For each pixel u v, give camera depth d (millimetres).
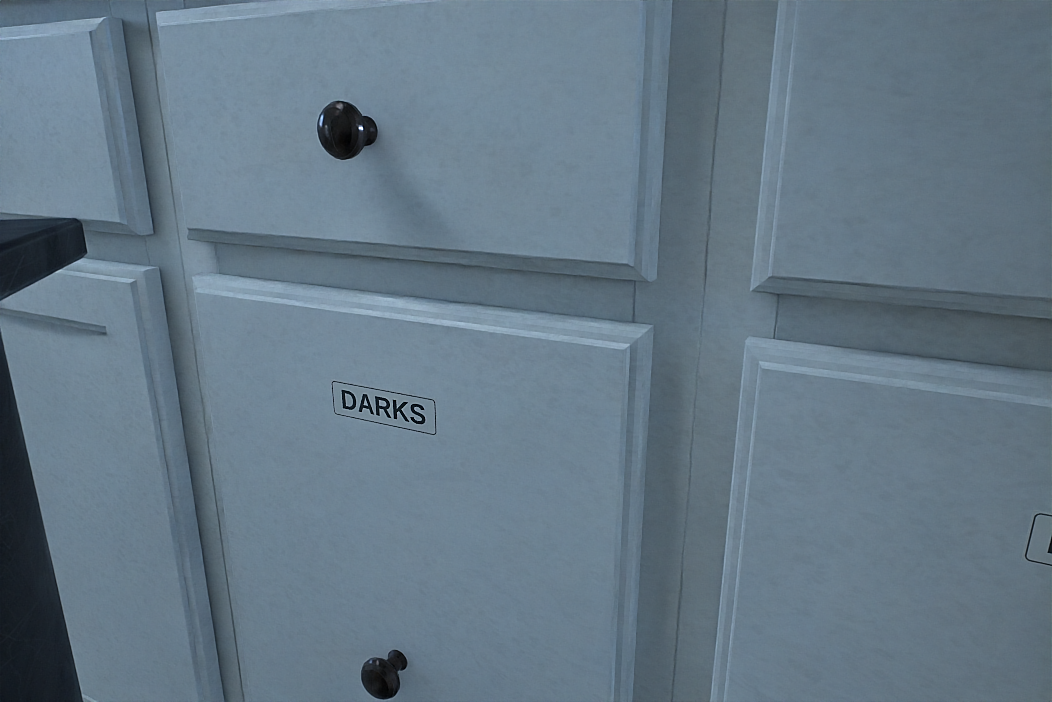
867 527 351
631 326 389
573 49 353
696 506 412
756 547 380
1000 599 333
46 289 600
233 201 480
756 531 378
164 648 669
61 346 625
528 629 465
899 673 364
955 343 331
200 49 457
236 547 579
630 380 391
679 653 443
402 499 484
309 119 434
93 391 622
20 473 172
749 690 405
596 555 427
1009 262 297
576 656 454
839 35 302
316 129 434
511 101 374
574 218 376
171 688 683
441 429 453
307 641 571
